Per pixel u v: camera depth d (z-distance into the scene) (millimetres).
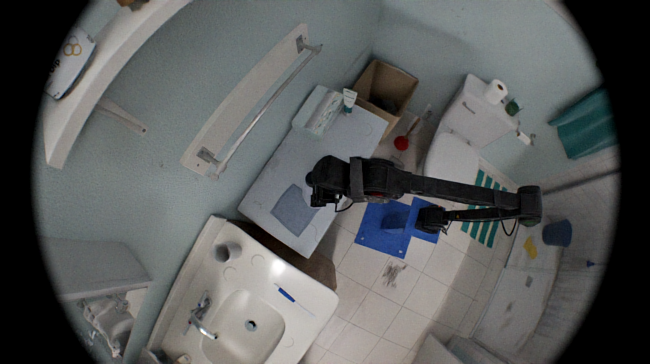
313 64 742
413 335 1285
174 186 436
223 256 645
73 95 95
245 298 761
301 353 585
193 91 357
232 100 453
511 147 1221
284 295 637
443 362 917
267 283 658
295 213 779
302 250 743
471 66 953
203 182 540
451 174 1156
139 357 462
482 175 1597
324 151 841
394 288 1402
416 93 1447
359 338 1304
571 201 1052
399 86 1419
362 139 850
